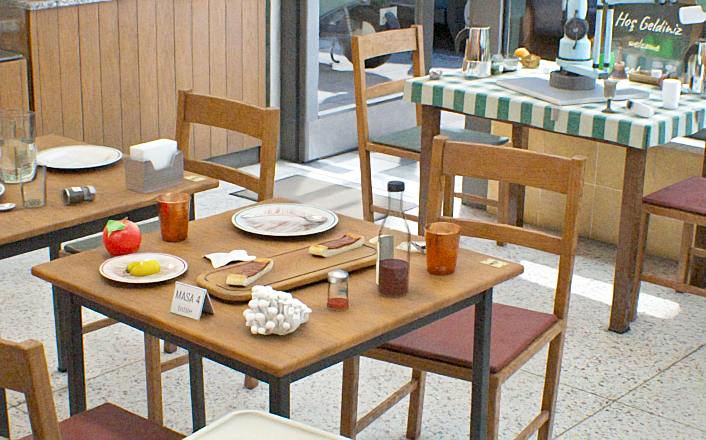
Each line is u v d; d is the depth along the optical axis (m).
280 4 5.842
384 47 4.778
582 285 4.490
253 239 2.659
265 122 3.423
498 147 3.093
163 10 5.299
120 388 3.602
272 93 5.949
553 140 4.994
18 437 3.292
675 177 4.668
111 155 3.243
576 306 4.292
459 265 2.526
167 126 5.479
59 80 4.984
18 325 4.032
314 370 2.189
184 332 2.185
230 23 5.608
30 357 1.849
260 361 2.068
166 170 3.005
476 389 2.617
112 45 5.142
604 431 3.397
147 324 2.338
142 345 3.904
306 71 5.850
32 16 4.810
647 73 4.443
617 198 4.862
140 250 2.578
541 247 3.076
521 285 4.480
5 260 4.627
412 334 2.905
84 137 5.151
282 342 2.137
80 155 3.275
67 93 5.030
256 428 1.810
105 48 5.118
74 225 2.851
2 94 4.773
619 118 3.840
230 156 5.856
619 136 3.828
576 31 4.107
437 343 2.857
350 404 2.954
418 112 4.975
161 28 5.316
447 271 2.466
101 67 5.127
